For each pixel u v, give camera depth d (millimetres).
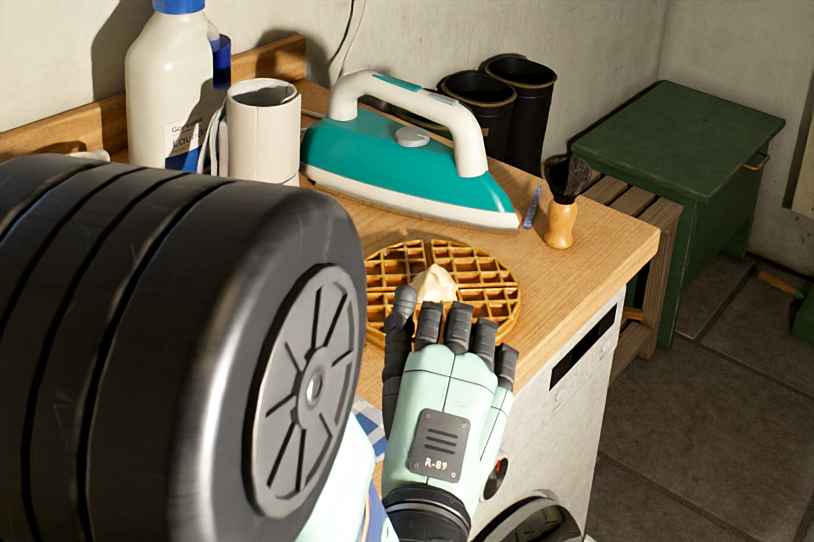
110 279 214
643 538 1764
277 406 226
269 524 232
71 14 1090
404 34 1644
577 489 1207
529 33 2021
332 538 310
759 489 1901
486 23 1863
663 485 1888
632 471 1916
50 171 250
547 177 1042
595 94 2398
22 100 1067
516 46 1989
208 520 203
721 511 1840
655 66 2699
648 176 2168
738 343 2324
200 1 1079
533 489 1072
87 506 203
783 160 2575
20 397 205
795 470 1958
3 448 205
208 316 207
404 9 1624
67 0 1081
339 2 1477
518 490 1033
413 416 612
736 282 2566
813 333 2342
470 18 1809
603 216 1145
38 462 203
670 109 2508
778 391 2177
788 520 1836
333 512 310
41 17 1059
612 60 2431
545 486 1103
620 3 2377
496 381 646
